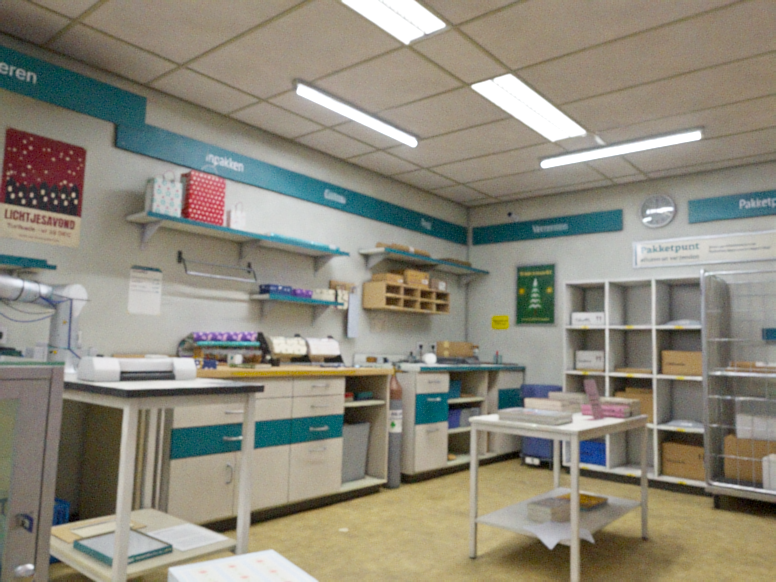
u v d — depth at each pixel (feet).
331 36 10.215
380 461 14.392
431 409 15.793
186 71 11.700
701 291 14.115
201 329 13.211
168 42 10.592
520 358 19.998
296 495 12.041
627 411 10.952
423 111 13.296
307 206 15.798
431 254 20.030
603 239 18.571
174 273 12.765
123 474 6.642
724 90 11.797
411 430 15.335
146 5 9.449
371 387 14.801
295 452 12.067
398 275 17.451
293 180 15.371
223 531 10.944
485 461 18.225
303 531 11.092
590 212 18.923
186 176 12.577
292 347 14.164
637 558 10.178
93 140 11.563
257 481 11.321
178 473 10.082
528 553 10.259
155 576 8.743
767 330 15.473
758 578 9.418
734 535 11.690
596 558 10.113
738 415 14.803
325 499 12.976
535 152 15.769
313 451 12.322
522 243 20.360
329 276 16.317
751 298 15.856
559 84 11.760
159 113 12.649
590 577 9.238
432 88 12.116
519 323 20.122
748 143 14.634
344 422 14.961
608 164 16.568
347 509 12.700
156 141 12.500
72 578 8.575
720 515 13.160
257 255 14.473
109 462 10.450
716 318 15.250
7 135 10.421
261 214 14.617
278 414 11.773
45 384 3.465
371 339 17.535
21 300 8.844
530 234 20.126
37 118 10.808
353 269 17.064
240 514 7.853
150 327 12.301
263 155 14.739
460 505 13.322
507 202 20.887
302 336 15.477
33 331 10.615
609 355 16.743
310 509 12.610
